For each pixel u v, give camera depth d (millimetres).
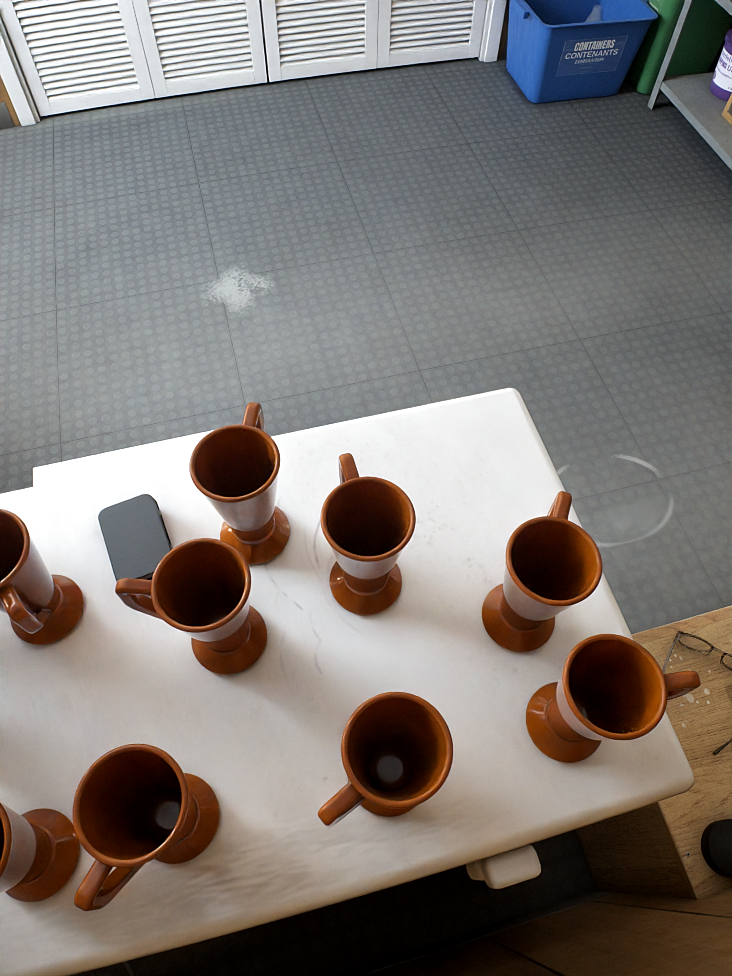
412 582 700
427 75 2716
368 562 556
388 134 2499
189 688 641
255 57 2550
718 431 1843
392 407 1861
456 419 804
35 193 2303
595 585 545
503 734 625
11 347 1949
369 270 2129
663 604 1587
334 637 669
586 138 2518
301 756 612
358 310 2041
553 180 2381
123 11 2289
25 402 1850
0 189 2314
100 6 2268
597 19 2692
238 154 2423
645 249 2209
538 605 551
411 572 705
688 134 2554
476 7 2594
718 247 2225
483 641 669
